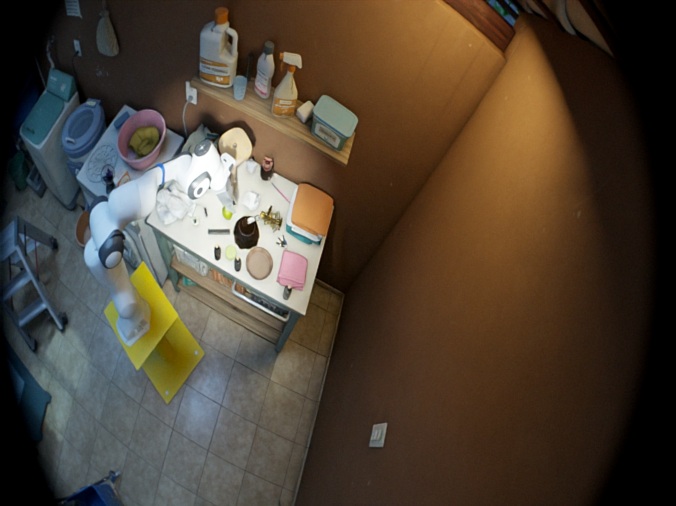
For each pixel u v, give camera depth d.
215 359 2.141
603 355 0.336
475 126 1.103
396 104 1.271
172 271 1.939
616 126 0.381
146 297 1.415
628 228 0.331
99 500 1.323
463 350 0.793
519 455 0.458
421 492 0.720
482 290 0.792
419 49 1.057
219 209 1.612
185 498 1.688
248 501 1.837
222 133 1.714
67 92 1.527
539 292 0.560
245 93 1.326
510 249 0.712
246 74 1.340
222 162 1.158
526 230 0.661
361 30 1.080
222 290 1.925
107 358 1.821
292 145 1.634
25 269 1.298
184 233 1.499
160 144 1.525
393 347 1.285
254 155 1.773
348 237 2.049
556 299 0.500
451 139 1.290
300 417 2.192
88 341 1.793
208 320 2.224
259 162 1.804
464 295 0.879
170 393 1.921
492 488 0.489
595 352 0.358
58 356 1.628
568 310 0.456
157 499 1.604
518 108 0.807
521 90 0.804
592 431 0.308
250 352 2.248
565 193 0.536
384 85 1.225
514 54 0.881
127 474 1.579
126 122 1.498
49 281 1.772
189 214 1.537
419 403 0.924
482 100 1.087
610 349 0.324
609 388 0.301
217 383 2.083
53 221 1.940
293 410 2.194
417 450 0.828
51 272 1.804
